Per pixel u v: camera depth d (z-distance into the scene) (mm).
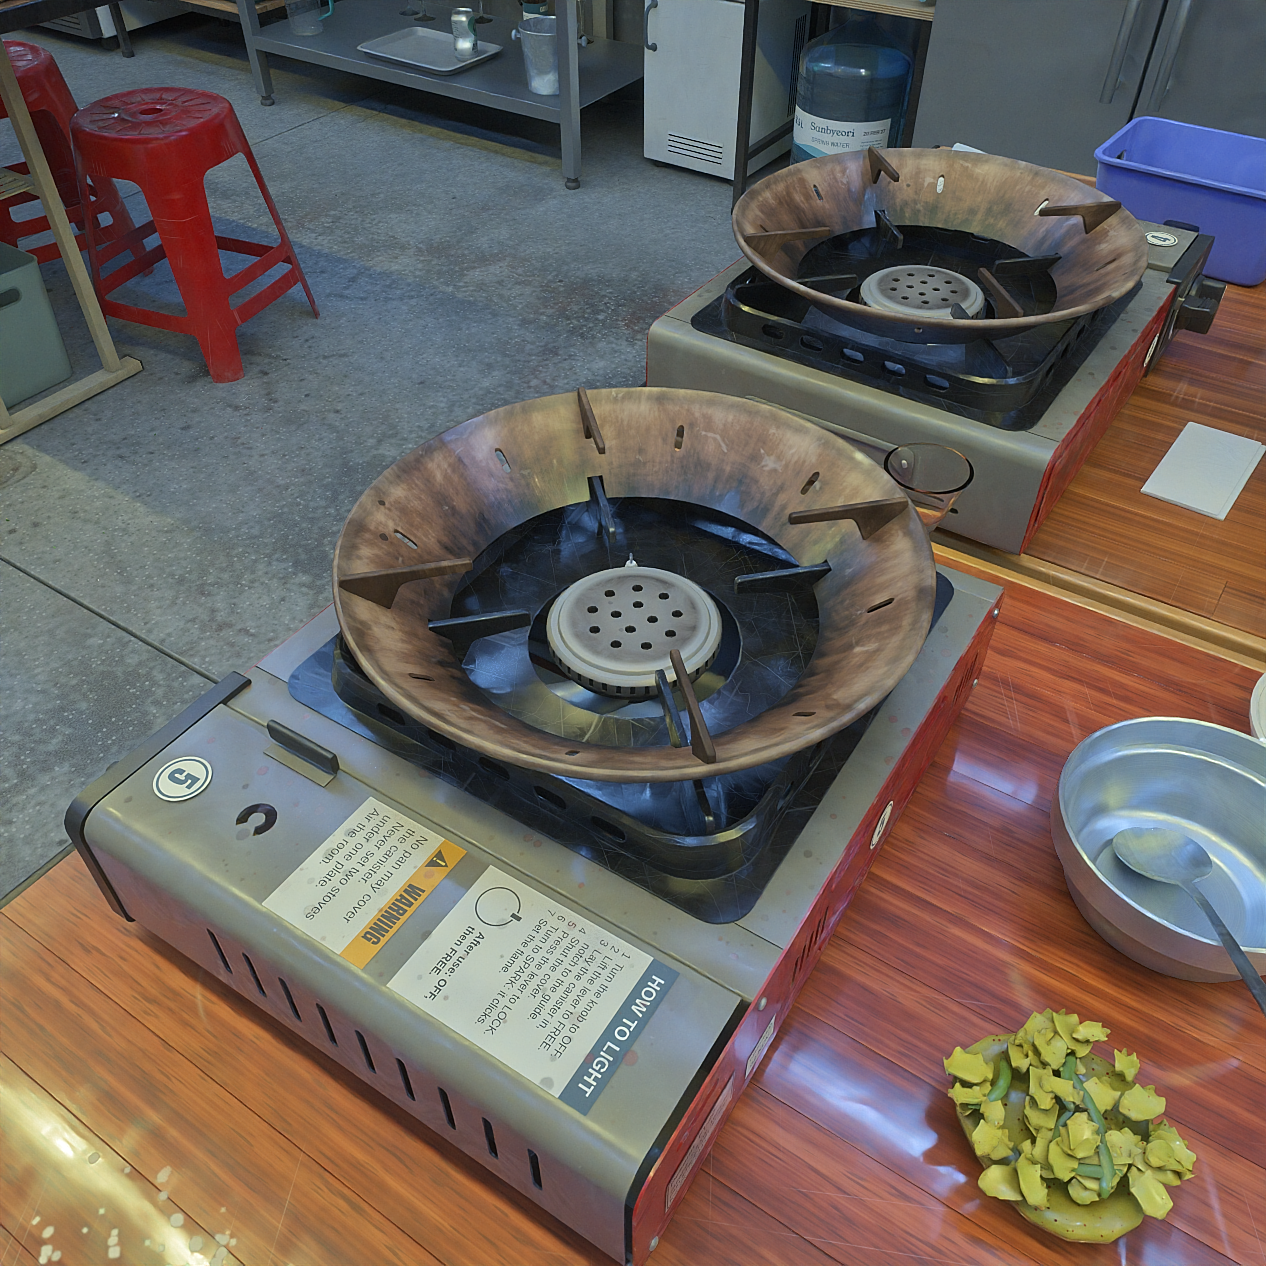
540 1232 432
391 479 549
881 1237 430
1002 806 578
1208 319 813
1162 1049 484
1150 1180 416
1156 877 512
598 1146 366
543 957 415
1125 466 796
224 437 2152
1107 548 730
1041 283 796
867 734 498
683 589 554
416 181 3048
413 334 2439
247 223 2857
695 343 758
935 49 2262
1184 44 2024
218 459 2099
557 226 2835
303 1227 434
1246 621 678
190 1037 491
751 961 418
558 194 2980
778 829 460
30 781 1542
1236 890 536
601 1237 398
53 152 2668
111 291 2375
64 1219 438
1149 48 2058
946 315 759
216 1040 490
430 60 3154
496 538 603
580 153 2956
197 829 459
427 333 2442
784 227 804
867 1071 477
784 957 422
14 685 1675
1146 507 761
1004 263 780
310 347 2401
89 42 3941
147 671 1695
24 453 2116
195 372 2328
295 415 2207
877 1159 451
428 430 2166
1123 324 765
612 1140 367
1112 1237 411
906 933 525
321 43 3279
